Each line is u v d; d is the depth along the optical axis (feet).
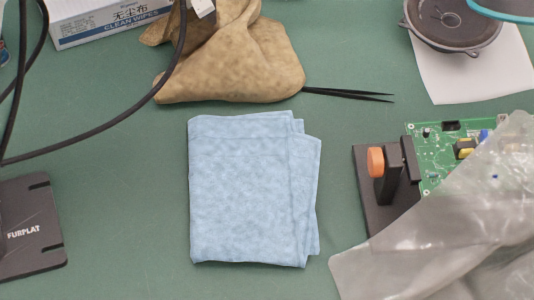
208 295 3.348
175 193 3.575
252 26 4.001
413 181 3.266
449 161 3.325
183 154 3.674
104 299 3.327
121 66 3.903
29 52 3.928
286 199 3.515
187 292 3.352
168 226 3.496
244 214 3.473
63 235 3.461
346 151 3.707
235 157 3.610
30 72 3.870
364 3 4.141
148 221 3.505
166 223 3.503
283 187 3.543
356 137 3.745
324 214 3.546
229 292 3.357
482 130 3.352
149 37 3.976
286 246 3.405
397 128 3.776
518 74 3.946
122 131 3.724
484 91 3.890
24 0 2.773
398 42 4.024
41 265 3.354
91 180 3.595
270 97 3.768
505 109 3.846
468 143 3.303
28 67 3.298
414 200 3.526
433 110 3.831
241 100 3.790
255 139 3.660
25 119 3.740
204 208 3.454
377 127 3.775
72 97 3.807
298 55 3.966
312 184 3.571
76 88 3.833
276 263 3.383
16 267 3.347
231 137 3.661
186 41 3.750
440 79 3.917
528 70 3.959
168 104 3.804
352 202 3.579
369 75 3.920
